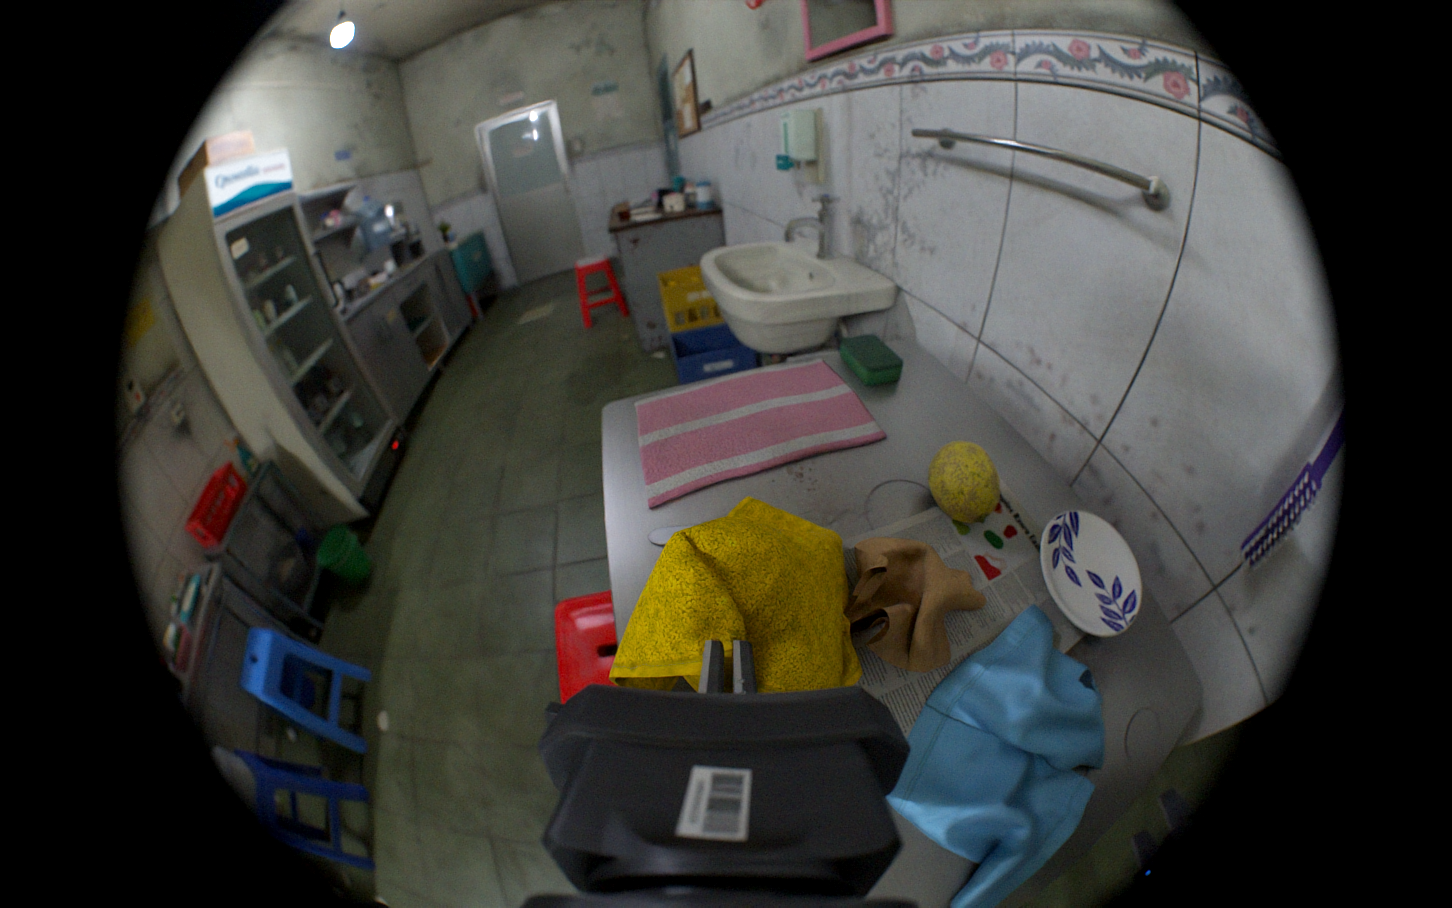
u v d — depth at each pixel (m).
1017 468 0.384
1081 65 0.141
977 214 0.415
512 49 2.029
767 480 0.417
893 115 0.476
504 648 0.915
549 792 0.592
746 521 0.239
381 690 0.715
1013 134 0.290
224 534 0.457
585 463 1.514
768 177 1.085
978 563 0.305
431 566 1.134
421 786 0.502
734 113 1.148
